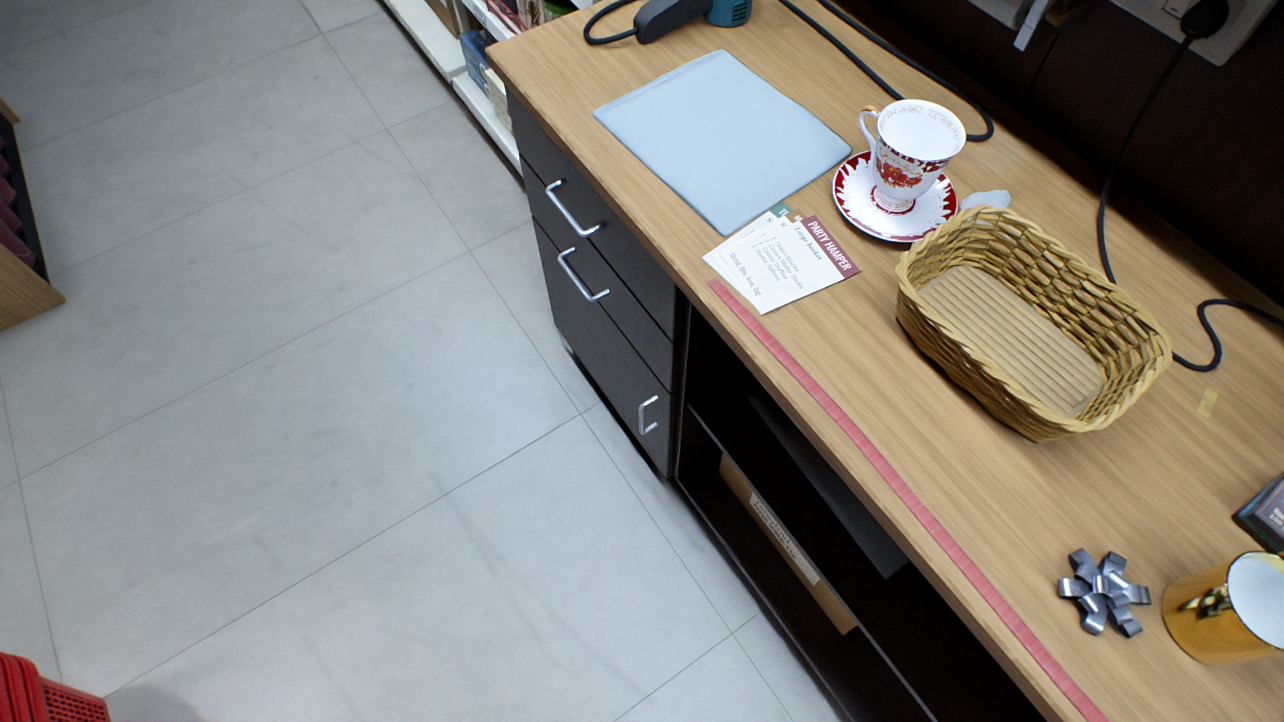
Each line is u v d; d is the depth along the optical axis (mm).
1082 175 931
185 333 1815
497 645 1422
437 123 2221
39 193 2080
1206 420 744
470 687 1381
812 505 1112
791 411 770
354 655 1411
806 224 882
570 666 1401
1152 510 693
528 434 1665
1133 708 601
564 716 1354
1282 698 602
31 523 1551
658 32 1065
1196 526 684
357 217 2019
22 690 1112
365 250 1955
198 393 1723
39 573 1493
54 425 1678
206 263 1935
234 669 1396
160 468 1620
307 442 1655
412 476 1611
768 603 1368
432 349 1787
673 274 869
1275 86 727
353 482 1603
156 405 1706
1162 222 889
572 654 1413
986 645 652
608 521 1555
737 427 1182
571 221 1044
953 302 816
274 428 1674
